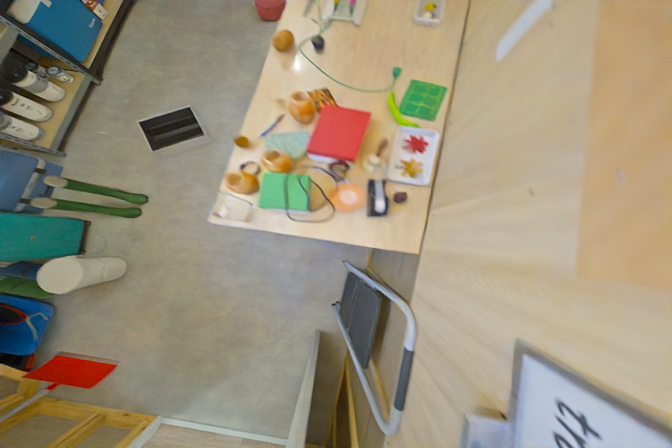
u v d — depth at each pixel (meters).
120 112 1.607
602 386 0.170
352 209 0.567
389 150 0.619
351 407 0.925
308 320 1.372
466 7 0.695
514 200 0.315
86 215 1.484
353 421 0.855
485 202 0.378
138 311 1.384
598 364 0.181
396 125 0.631
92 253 1.443
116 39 1.708
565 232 0.234
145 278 1.416
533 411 0.213
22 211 1.398
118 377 1.323
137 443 1.135
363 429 0.735
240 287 1.405
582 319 0.199
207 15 1.741
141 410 1.294
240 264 1.428
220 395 1.306
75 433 1.128
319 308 1.383
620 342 0.171
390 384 0.615
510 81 0.397
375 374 0.730
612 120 0.207
